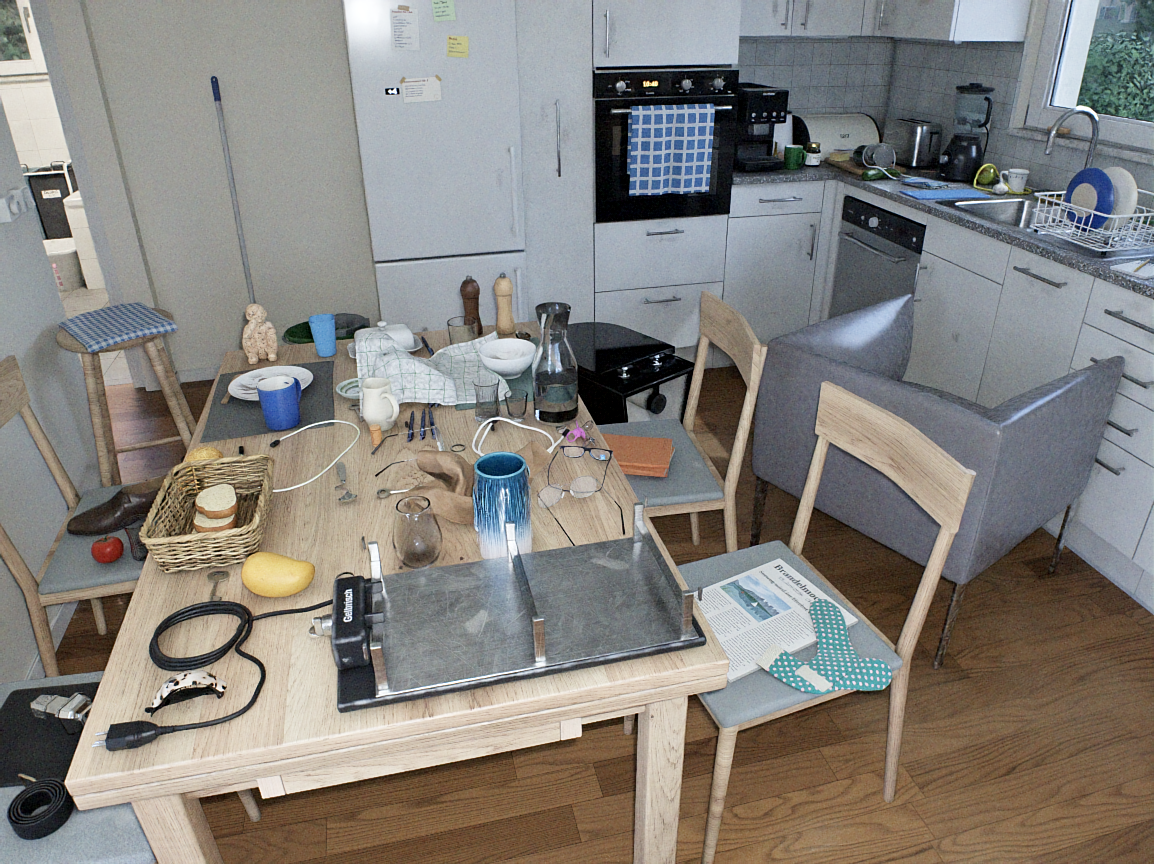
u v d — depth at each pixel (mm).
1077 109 2629
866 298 3420
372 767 1047
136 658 1110
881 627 2240
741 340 1991
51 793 1212
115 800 957
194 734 992
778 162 3440
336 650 1038
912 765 1825
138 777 947
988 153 3374
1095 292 2257
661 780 1248
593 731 1931
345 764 1033
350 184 3577
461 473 1414
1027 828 1670
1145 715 1932
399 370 1785
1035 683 2039
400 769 1061
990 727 1916
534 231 3283
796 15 3364
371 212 3005
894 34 3335
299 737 989
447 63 2836
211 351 3758
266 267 3649
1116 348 2211
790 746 1882
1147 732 1886
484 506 1252
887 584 2407
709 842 1546
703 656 1110
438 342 2162
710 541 2615
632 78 3080
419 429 1717
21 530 2092
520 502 1255
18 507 2092
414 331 3257
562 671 1069
